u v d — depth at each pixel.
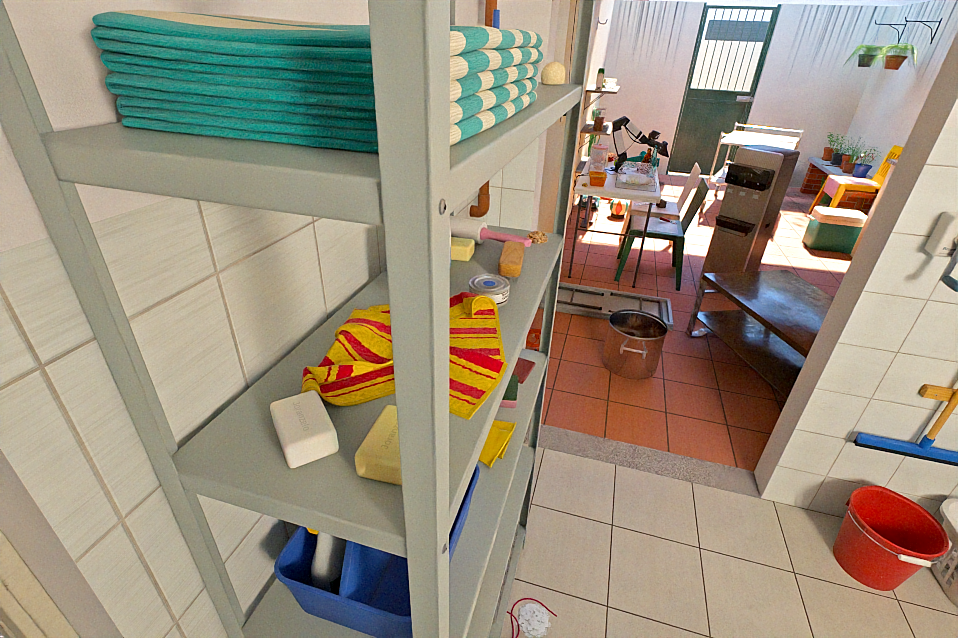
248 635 0.701
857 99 6.153
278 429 0.526
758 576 1.733
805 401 1.791
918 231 1.416
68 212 0.362
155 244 0.484
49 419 0.415
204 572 0.604
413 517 0.425
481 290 0.841
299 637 0.701
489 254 1.063
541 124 0.603
